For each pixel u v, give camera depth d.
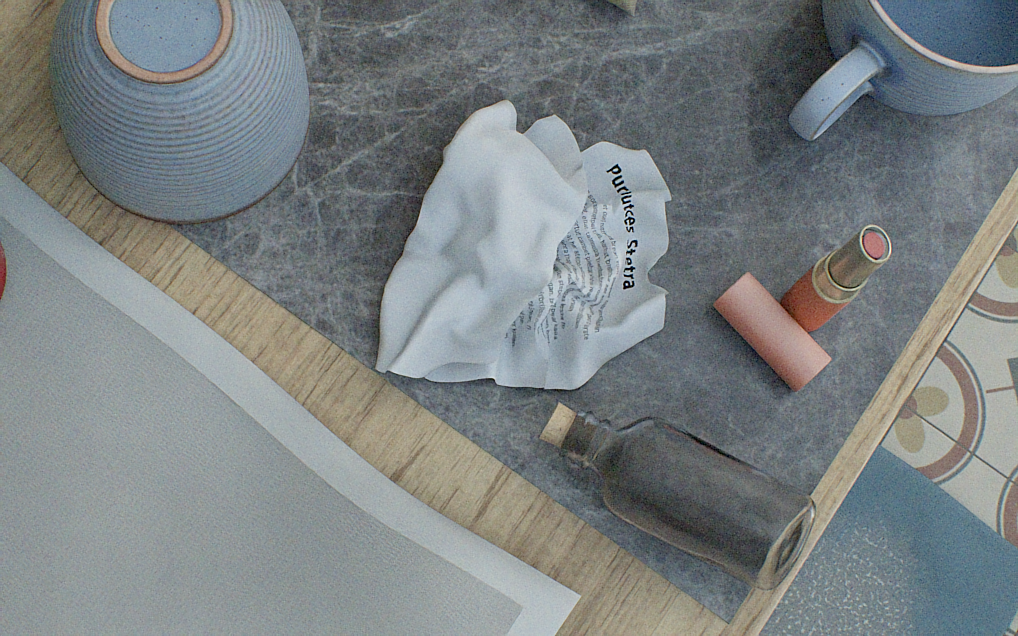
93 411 0.565
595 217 0.595
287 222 0.592
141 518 0.558
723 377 0.597
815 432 0.596
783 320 0.586
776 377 0.600
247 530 0.562
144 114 0.524
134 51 0.522
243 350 0.578
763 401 0.597
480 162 0.575
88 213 0.584
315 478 0.567
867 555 1.409
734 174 0.619
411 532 0.554
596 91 0.621
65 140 0.590
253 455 0.569
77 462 0.561
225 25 0.526
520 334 0.584
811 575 1.399
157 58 0.522
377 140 0.604
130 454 0.562
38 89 0.594
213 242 0.586
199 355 0.573
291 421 0.570
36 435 0.561
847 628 1.391
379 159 0.603
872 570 1.407
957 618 1.404
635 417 0.589
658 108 0.622
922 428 1.450
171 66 0.522
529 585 0.554
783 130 0.626
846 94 0.566
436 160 0.605
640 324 0.579
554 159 0.600
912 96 0.588
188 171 0.543
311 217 0.593
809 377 0.583
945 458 1.445
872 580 1.404
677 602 0.575
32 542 0.552
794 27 0.638
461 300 0.572
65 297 0.575
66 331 0.569
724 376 0.598
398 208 0.599
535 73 0.619
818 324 0.595
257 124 0.542
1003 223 0.629
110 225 0.584
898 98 0.595
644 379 0.593
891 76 0.582
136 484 0.561
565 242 0.598
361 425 0.577
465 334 0.574
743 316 0.587
